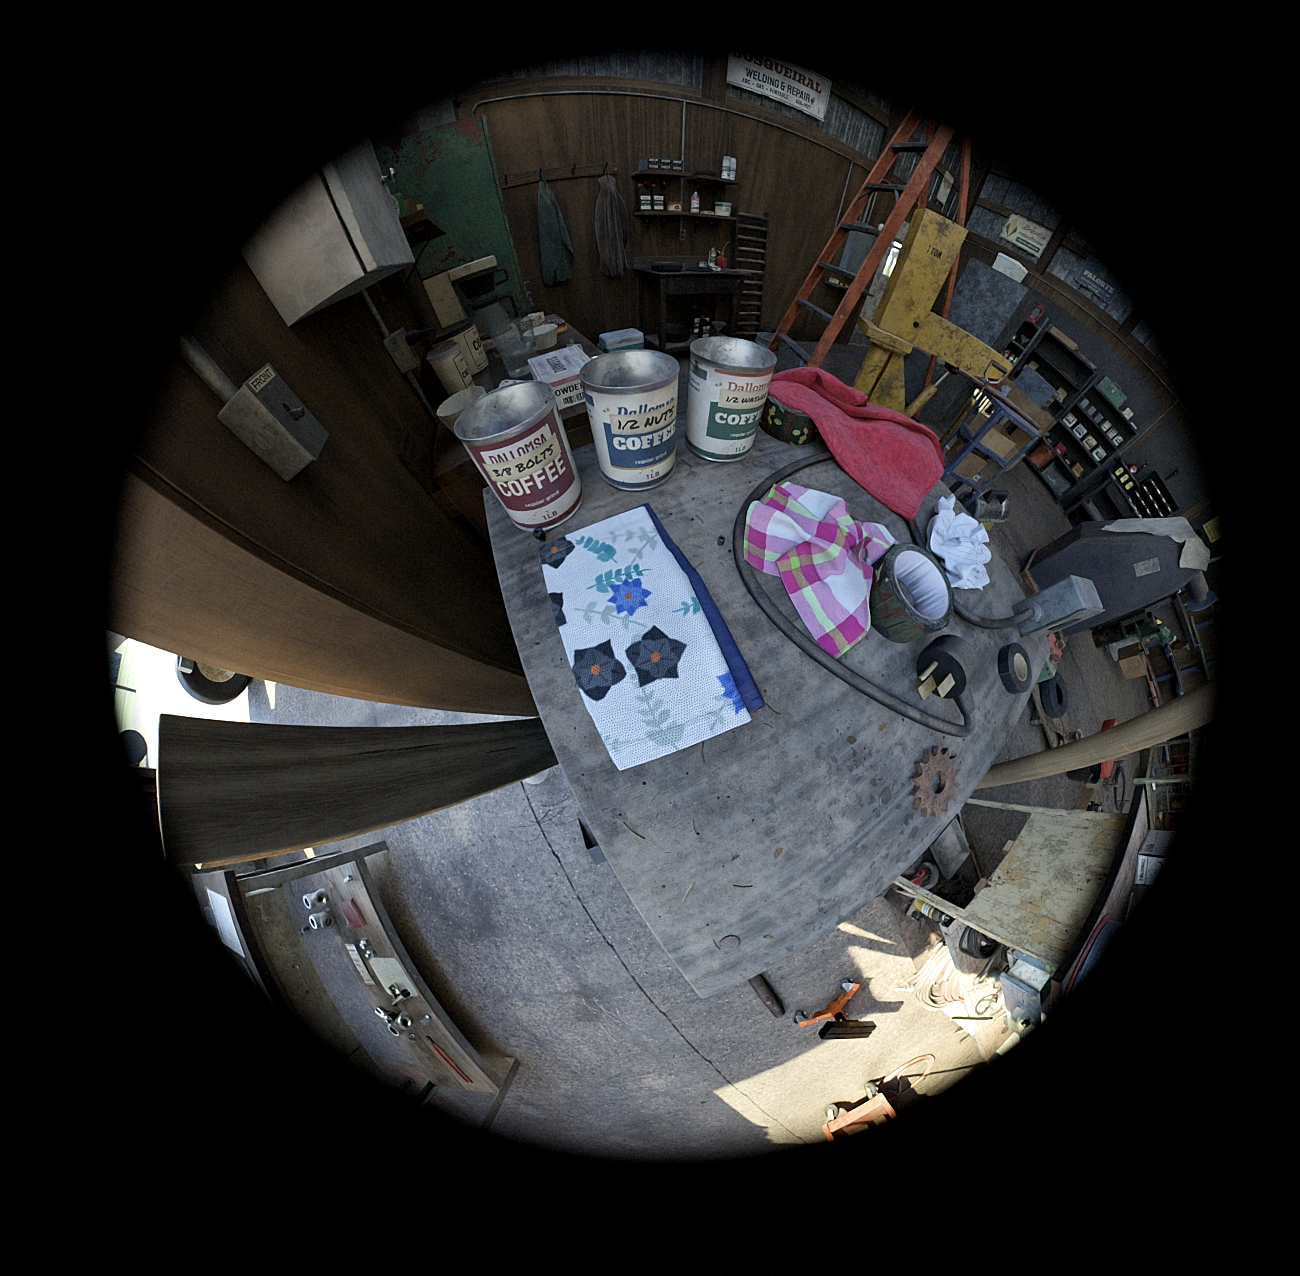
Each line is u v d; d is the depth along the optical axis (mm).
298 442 128
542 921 789
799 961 696
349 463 249
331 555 202
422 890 771
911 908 637
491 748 495
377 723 1081
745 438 334
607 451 294
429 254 512
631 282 1695
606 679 252
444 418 438
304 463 145
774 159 747
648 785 225
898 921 632
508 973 642
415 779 302
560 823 982
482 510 610
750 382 256
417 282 553
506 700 759
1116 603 717
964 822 777
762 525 322
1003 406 780
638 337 1998
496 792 1015
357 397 268
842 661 267
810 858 195
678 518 330
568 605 279
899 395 1301
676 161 718
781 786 223
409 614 324
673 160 709
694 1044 494
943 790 199
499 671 562
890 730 238
